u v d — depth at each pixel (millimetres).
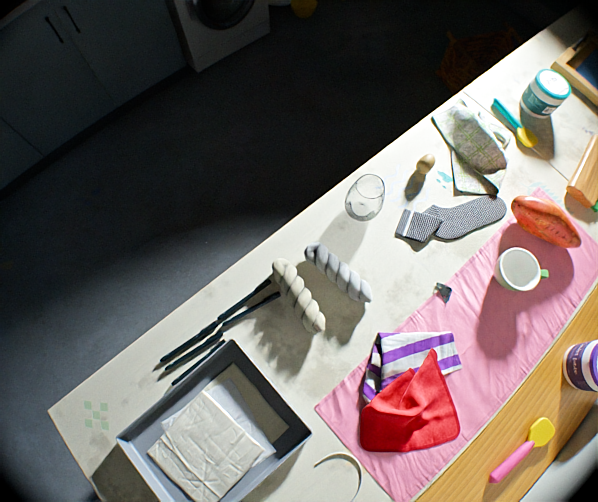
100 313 1545
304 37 2164
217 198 1749
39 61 1329
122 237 1679
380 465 590
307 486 580
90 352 1482
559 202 775
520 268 697
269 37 2168
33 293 1579
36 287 1590
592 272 711
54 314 1542
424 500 567
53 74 1423
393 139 1866
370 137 1872
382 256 732
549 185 792
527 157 821
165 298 1569
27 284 1595
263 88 2006
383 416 600
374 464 591
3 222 1720
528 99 845
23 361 1462
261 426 614
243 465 587
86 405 629
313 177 1786
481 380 639
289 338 675
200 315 692
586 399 616
